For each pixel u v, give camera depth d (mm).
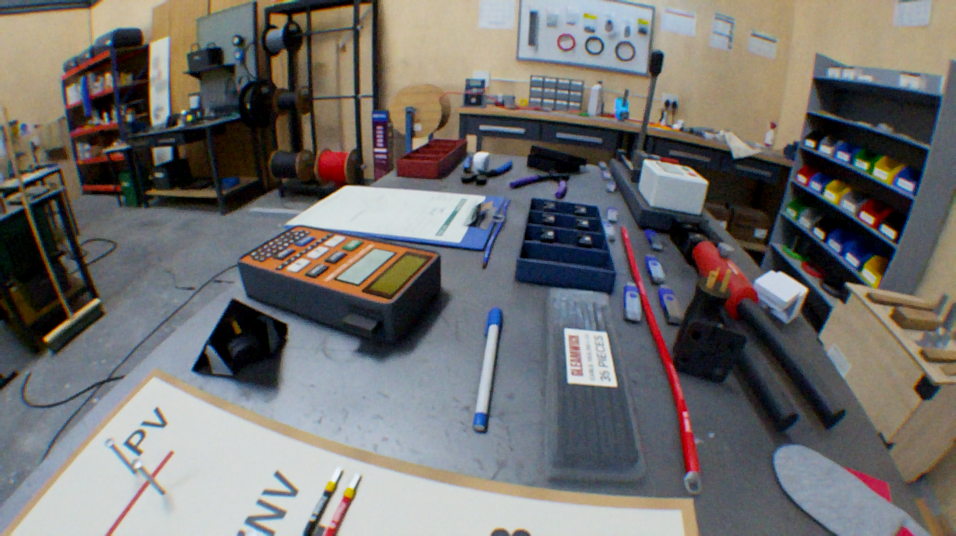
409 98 2515
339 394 285
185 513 159
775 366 317
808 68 1986
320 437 229
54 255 1834
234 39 2721
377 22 2799
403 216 609
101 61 2997
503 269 478
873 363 834
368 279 357
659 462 234
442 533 178
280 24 2912
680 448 244
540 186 811
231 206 3218
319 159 3021
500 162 993
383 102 3210
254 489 186
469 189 765
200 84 3100
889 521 136
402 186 770
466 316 388
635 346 352
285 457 211
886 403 728
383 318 325
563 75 2810
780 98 2409
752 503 192
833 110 1692
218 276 2096
